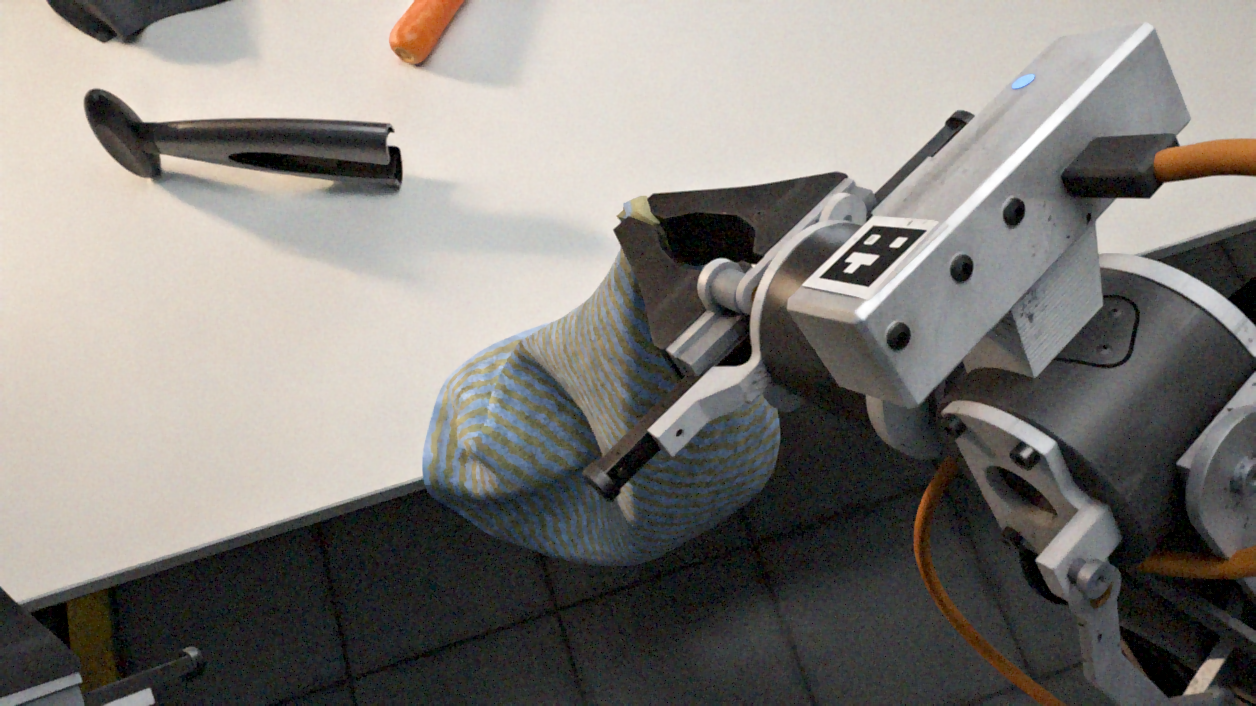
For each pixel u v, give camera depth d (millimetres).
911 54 705
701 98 692
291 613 1343
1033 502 227
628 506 546
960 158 191
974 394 212
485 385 594
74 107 694
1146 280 209
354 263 645
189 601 1350
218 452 596
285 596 1351
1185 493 201
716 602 1342
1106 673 211
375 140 612
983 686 1297
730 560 1364
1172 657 290
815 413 1445
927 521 351
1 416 607
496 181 668
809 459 1418
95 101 589
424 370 615
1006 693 1294
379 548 1375
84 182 671
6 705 311
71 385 614
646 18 719
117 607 1348
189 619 1341
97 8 686
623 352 429
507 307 631
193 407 607
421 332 625
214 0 722
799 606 1339
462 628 1333
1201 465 188
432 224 655
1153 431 196
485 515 657
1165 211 653
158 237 654
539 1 727
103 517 582
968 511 1387
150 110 693
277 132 611
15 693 315
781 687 1299
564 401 579
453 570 1363
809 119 684
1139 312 204
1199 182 661
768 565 1361
